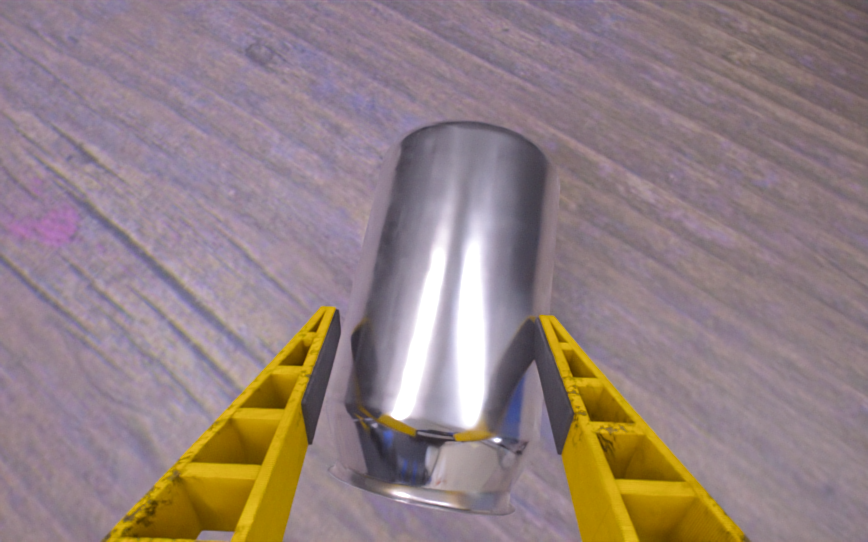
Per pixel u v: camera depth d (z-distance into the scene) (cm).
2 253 24.6
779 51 29.0
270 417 8.6
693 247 24.3
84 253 24.5
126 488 20.5
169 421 21.5
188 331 23.0
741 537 6.8
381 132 27.1
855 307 23.1
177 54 29.3
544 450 20.9
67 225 25.1
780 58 28.8
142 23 30.3
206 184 25.9
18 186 26.0
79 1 31.1
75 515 20.1
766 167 26.0
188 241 24.7
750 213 25.0
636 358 22.3
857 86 28.0
